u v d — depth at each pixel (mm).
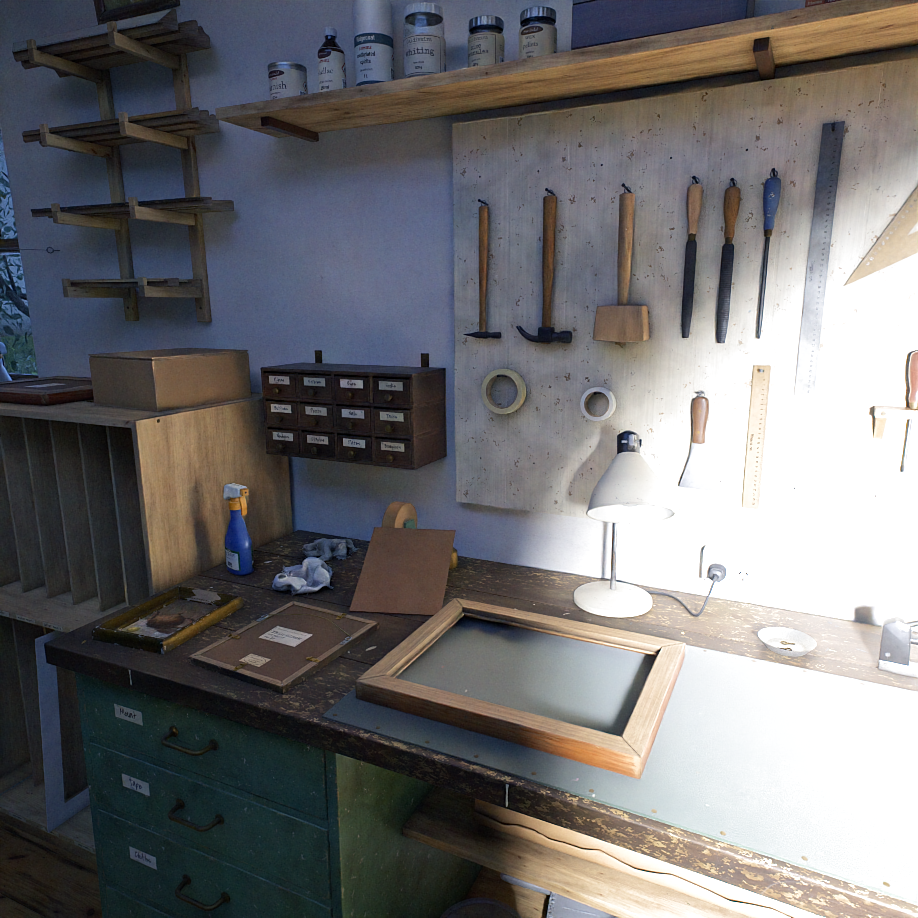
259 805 1290
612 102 1484
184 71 1969
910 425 1339
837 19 1148
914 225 1295
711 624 1473
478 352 1726
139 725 1397
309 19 1791
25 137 2059
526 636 1416
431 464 1889
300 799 1239
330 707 1185
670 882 1245
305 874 1269
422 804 1482
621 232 1476
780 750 1062
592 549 1735
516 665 1305
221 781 1322
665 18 1269
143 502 1637
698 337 1498
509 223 1629
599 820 946
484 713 1094
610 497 1257
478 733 1103
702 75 1408
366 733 1113
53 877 2022
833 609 1522
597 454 1644
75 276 2341
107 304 2304
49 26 2172
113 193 2167
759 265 1422
